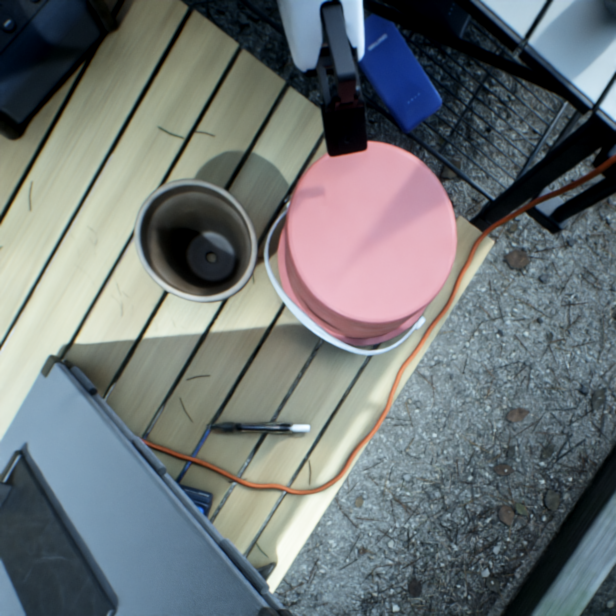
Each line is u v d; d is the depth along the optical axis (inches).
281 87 25.28
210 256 26.14
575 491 51.42
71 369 24.50
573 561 48.18
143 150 24.87
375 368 28.40
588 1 17.24
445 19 30.95
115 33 23.86
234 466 28.17
